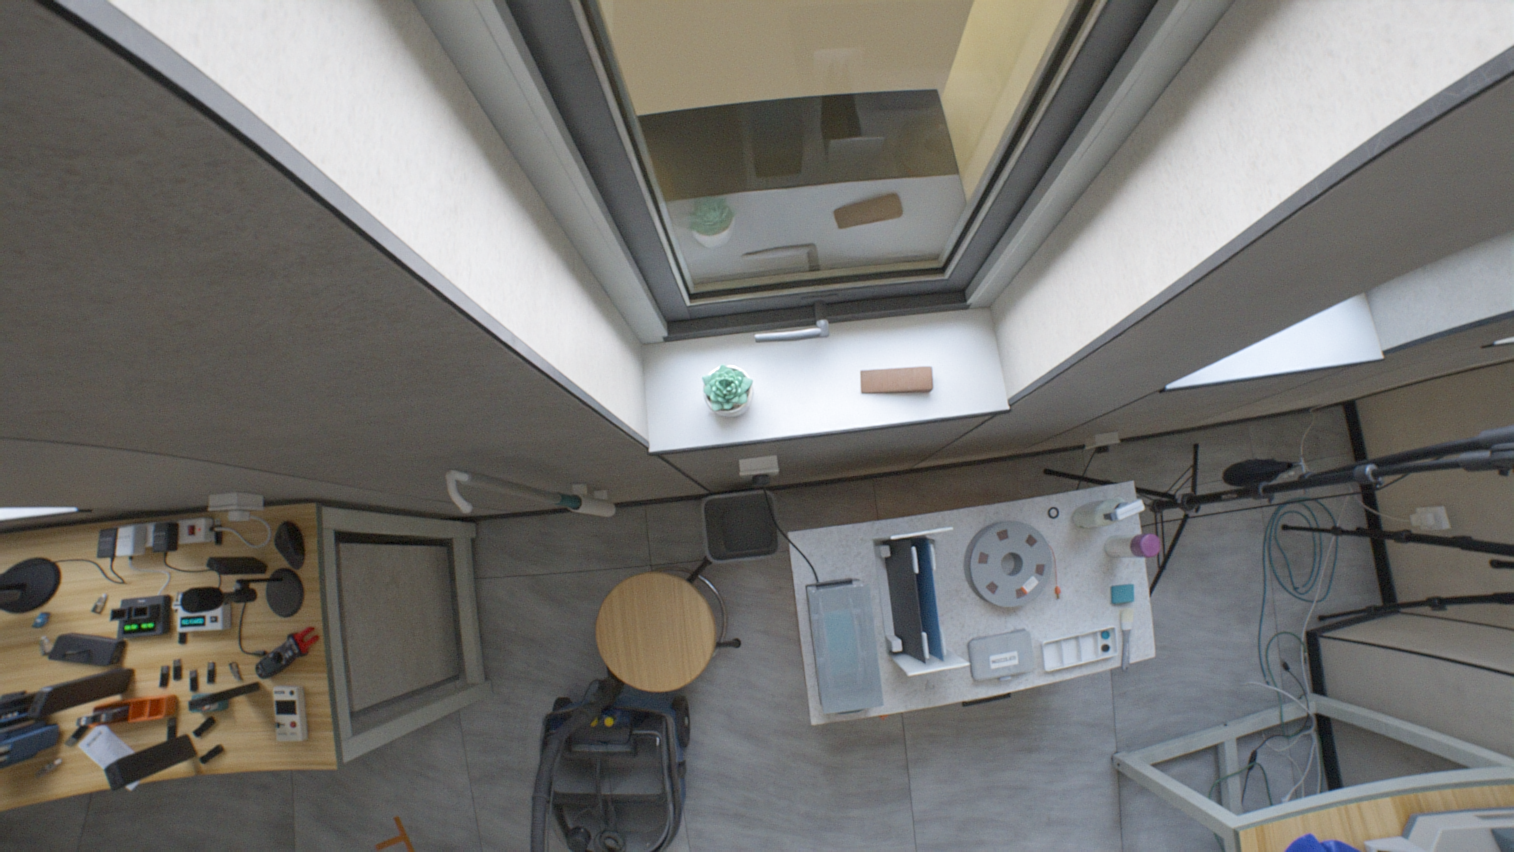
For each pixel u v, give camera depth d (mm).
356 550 1595
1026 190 841
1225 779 1943
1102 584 1559
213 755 1178
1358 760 1882
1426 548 1961
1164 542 2014
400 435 826
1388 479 2105
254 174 255
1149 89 580
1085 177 760
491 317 516
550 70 519
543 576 2157
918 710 2084
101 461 749
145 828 1932
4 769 1179
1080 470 2249
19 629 1235
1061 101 643
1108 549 1555
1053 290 940
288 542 1236
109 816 1939
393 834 1948
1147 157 638
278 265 339
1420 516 1922
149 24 192
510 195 578
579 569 2165
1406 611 2050
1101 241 775
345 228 319
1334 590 2156
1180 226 602
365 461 976
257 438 736
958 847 1981
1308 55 393
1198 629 2133
